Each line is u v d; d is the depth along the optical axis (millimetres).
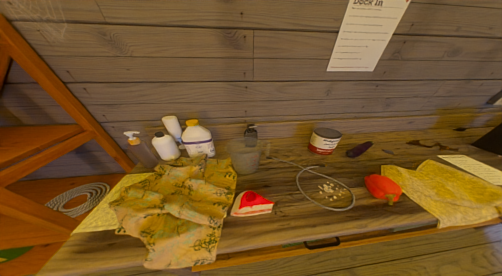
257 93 617
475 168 548
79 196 685
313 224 355
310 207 396
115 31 428
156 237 296
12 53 399
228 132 692
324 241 807
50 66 465
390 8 473
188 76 537
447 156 618
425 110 821
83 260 287
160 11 412
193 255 294
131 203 363
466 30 552
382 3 462
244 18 446
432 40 561
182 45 472
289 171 526
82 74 491
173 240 298
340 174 514
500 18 539
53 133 522
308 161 581
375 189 409
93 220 355
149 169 530
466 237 994
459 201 390
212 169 523
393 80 674
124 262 285
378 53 566
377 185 407
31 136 500
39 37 417
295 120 743
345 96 683
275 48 512
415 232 854
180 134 597
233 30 462
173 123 552
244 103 641
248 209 348
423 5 482
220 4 418
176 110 622
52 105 545
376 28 507
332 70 588
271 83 595
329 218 369
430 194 422
